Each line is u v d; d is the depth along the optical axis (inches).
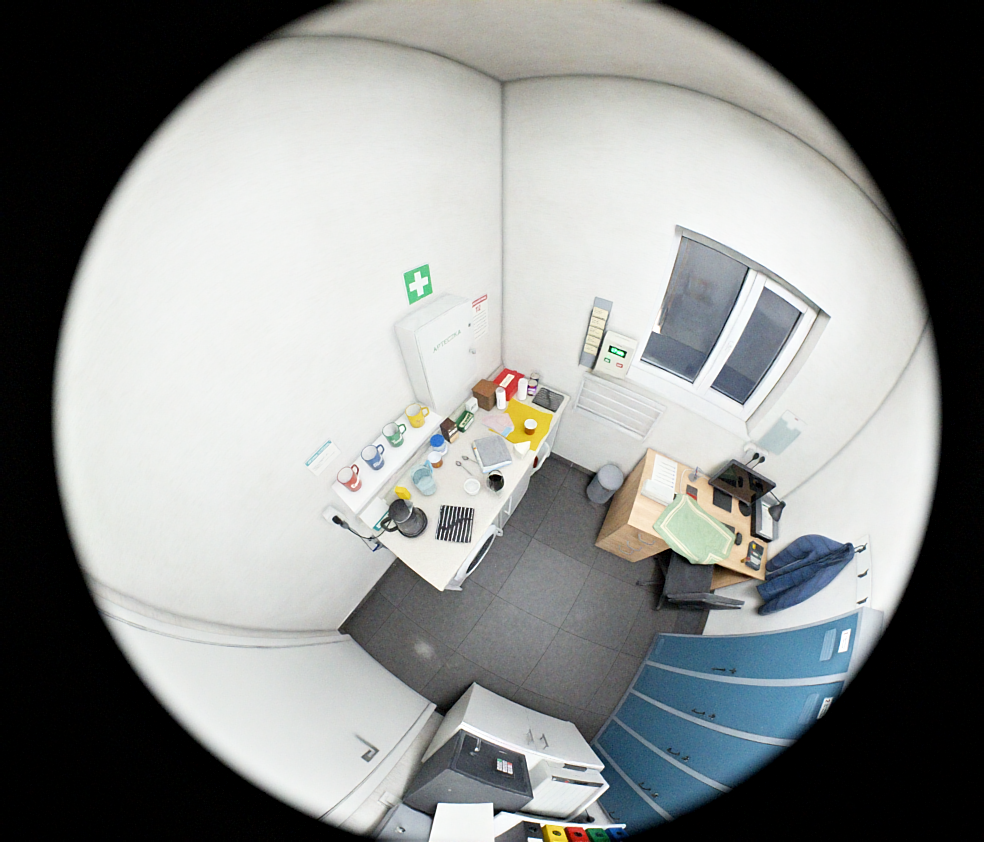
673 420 57.17
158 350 8.06
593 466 89.48
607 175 29.38
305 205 16.13
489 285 55.76
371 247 27.09
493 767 11.13
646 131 18.61
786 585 22.38
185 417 12.92
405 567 71.01
